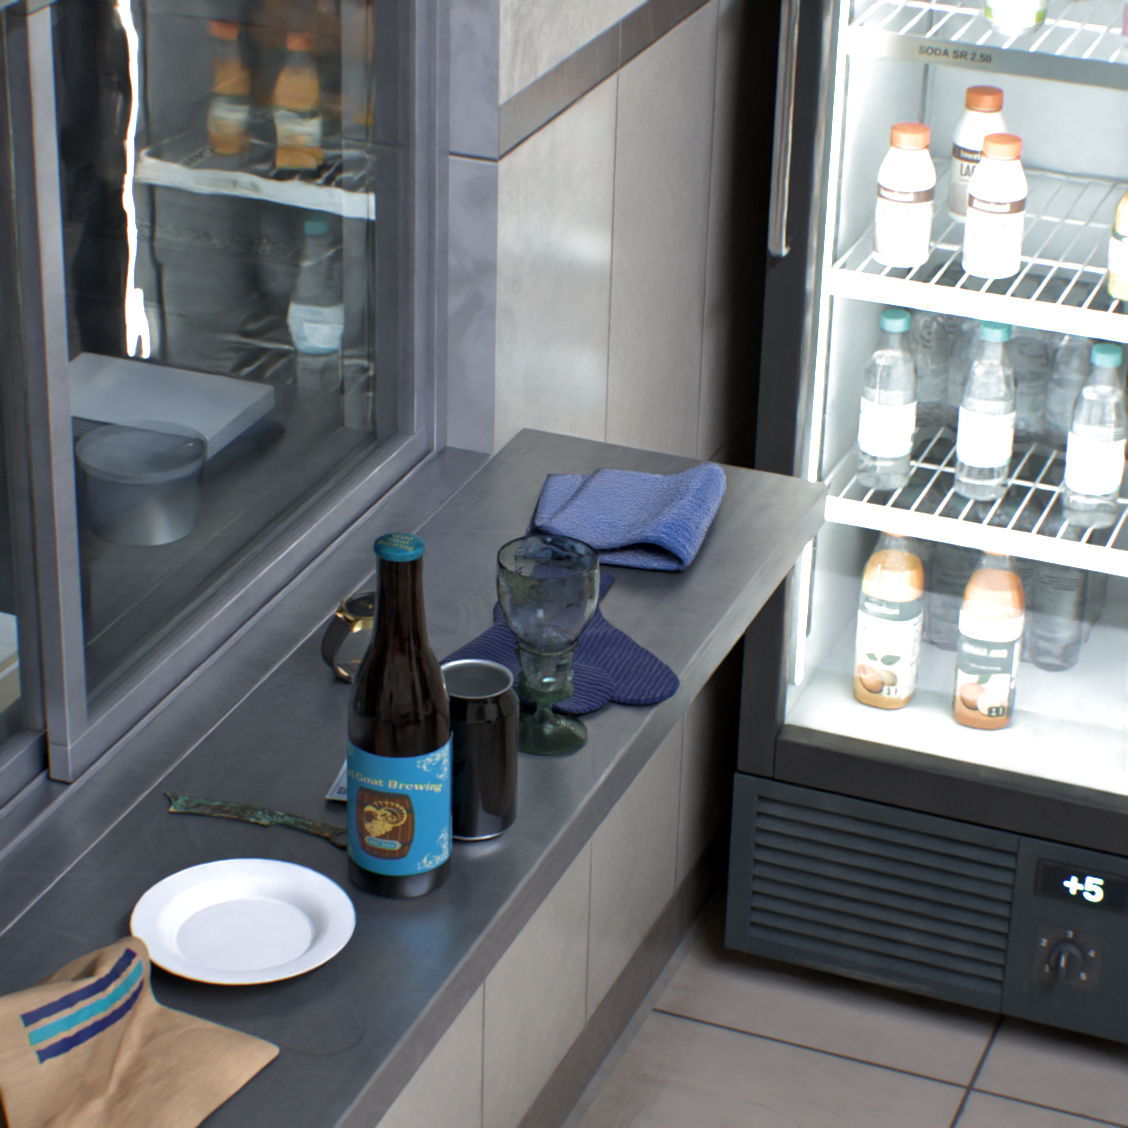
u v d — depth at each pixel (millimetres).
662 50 2942
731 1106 3360
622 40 2825
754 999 3550
